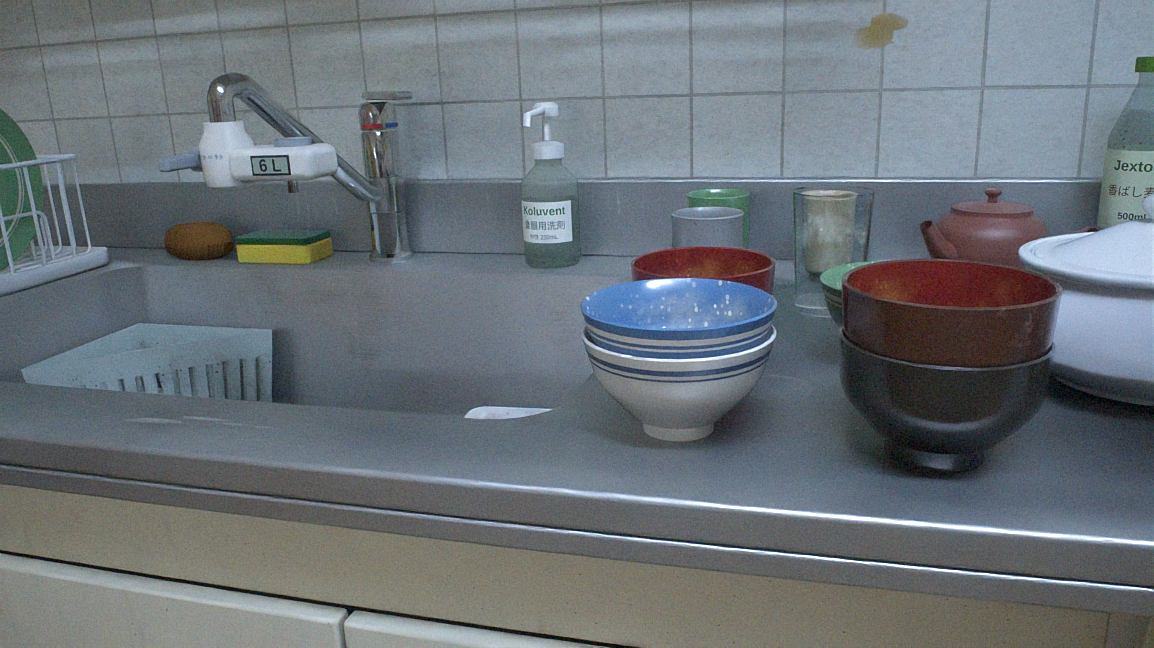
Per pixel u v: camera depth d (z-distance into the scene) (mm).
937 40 876
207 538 591
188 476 532
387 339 1029
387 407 1058
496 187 1033
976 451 450
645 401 485
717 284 555
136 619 609
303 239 1038
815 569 435
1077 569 398
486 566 533
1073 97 857
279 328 1067
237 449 529
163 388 1007
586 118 998
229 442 540
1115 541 391
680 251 714
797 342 685
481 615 545
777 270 920
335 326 1044
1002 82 871
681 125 972
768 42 921
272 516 522
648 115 978
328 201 1100
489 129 1034
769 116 943
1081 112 859
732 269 708
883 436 470
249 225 1142
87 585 613
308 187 1102
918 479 456
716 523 442
